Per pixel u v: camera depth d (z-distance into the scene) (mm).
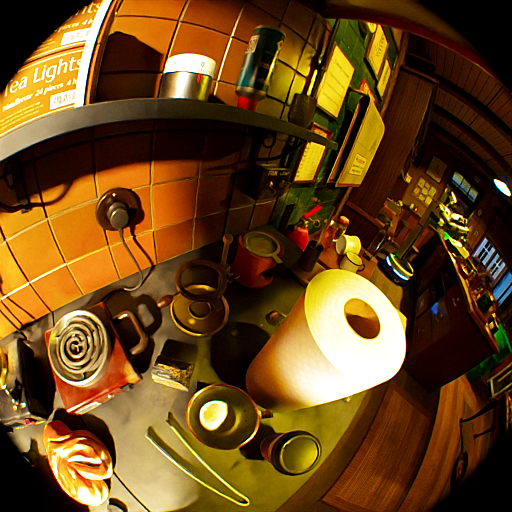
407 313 1910
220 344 326
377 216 1241
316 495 448
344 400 275
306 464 122
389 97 720
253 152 400
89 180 191
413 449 600
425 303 1708
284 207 717
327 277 178
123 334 274
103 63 84
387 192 1058
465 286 1000
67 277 235
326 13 147
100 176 202
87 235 237
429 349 1049
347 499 378
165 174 294
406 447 638
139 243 341
